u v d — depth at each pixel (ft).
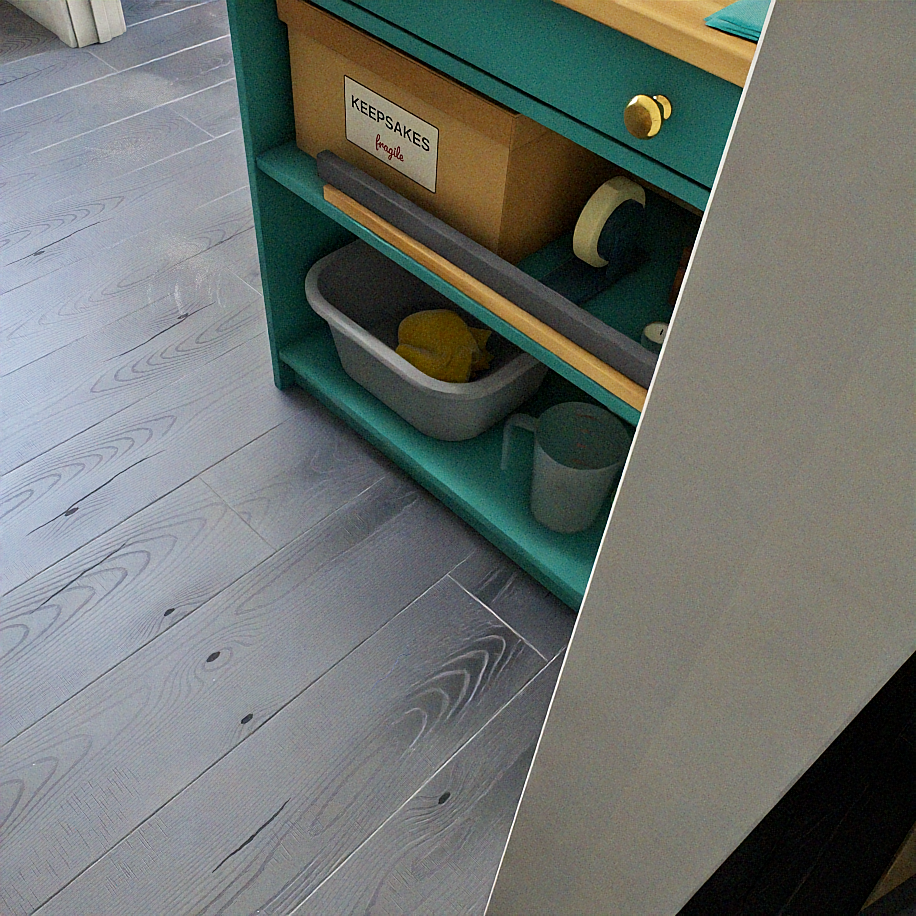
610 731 1.575
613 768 1.641
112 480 4.426
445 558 4.251
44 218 5.763
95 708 3.662
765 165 0.808
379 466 4.594
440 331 4.505
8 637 3.843
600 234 3.226
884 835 3.531
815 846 3.486
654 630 1.316
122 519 4.278
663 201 3.809
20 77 6.892
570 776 1.794
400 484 4.526
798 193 0.799
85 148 6.316
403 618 4.026
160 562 4.136
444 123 3.167
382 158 3.518
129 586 4.043
